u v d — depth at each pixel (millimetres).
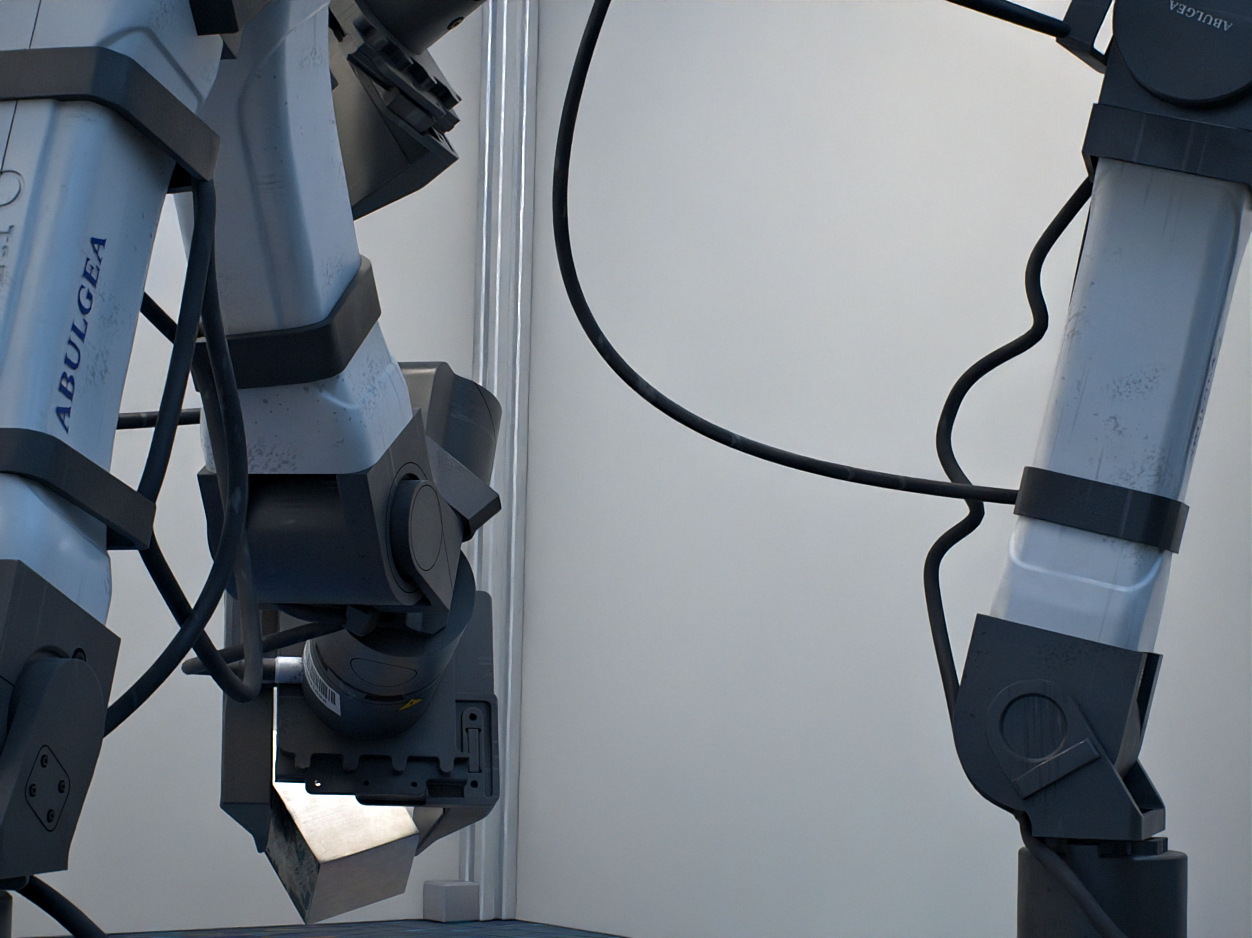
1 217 758
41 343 741
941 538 1056
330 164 926
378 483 945
